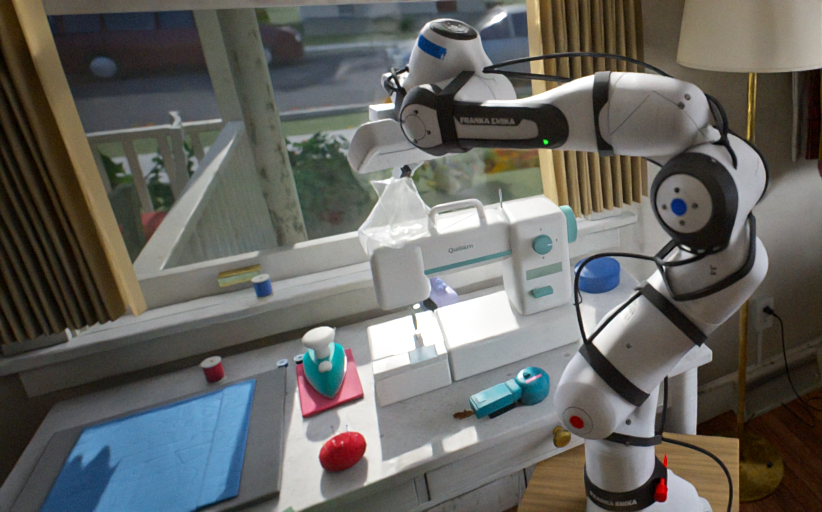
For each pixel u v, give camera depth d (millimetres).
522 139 740
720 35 1256
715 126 786
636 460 862
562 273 1171
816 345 2199
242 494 852
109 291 1043
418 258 1027
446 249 1051
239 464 902
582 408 740
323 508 856
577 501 1020
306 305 1270
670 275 741
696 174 631
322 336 1084
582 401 741
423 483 972
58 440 961
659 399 1187
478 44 856
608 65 1401
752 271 701
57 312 1014
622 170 1514
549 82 1344
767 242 1947
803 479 1773
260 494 851
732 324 1972
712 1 1259
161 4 1066
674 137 699
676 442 913
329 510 862
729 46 1249
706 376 1978
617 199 1508
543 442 1070
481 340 1097
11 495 874
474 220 1106
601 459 857
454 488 1003
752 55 1237
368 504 931
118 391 1093
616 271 1407
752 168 705
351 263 1356
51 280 991
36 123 927
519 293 1140
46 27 921
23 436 1100
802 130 1724
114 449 938
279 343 1230
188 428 979
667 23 1536
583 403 741
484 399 995
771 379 2069
